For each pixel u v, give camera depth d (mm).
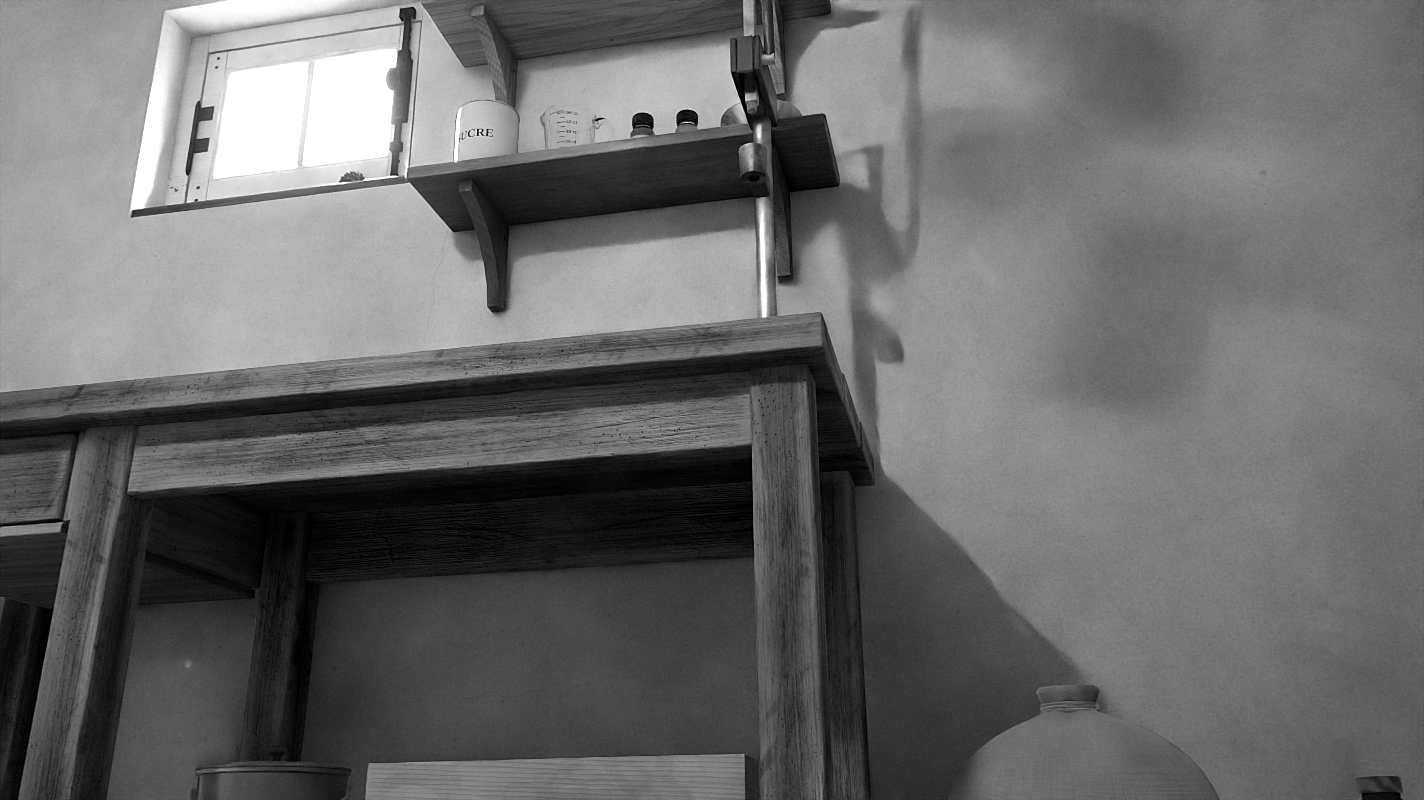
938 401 1953
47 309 2413
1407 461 1770
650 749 1863
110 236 2442
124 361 2329
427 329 2208
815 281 2073
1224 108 2019
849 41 2223
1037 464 1884
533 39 2302
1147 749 1463
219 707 2042
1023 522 1858
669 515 1894
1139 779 1429
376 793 1463
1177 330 1909
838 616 1764
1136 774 1433
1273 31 2047
